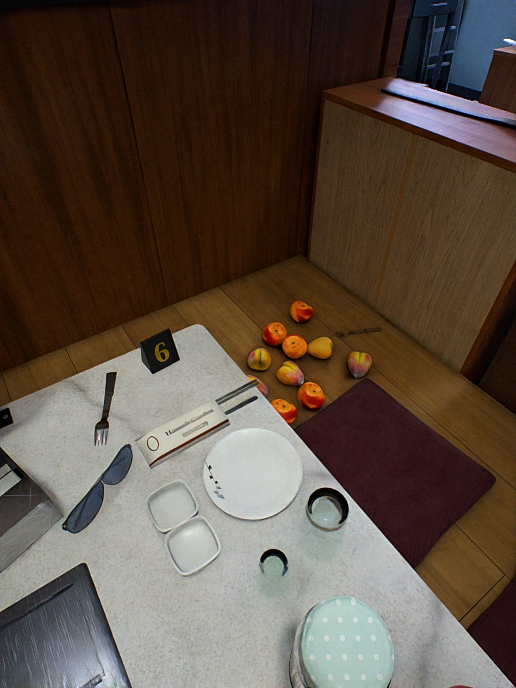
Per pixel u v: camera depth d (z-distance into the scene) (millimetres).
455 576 898
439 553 930
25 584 568
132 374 828
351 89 1317
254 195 1442
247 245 1559
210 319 1467
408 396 1234
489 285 1099
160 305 1495
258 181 1417
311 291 1578
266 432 715
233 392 793
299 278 1634
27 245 1120
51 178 1058
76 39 923
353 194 1373
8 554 573
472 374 1337
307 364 1321
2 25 844
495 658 764
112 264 1294
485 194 1013
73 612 548
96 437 723
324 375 1290
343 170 1367
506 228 1003
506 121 1092
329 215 1512
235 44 1116
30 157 1005
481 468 1045
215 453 689
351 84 1398
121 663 506
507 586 868
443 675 501
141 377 823
